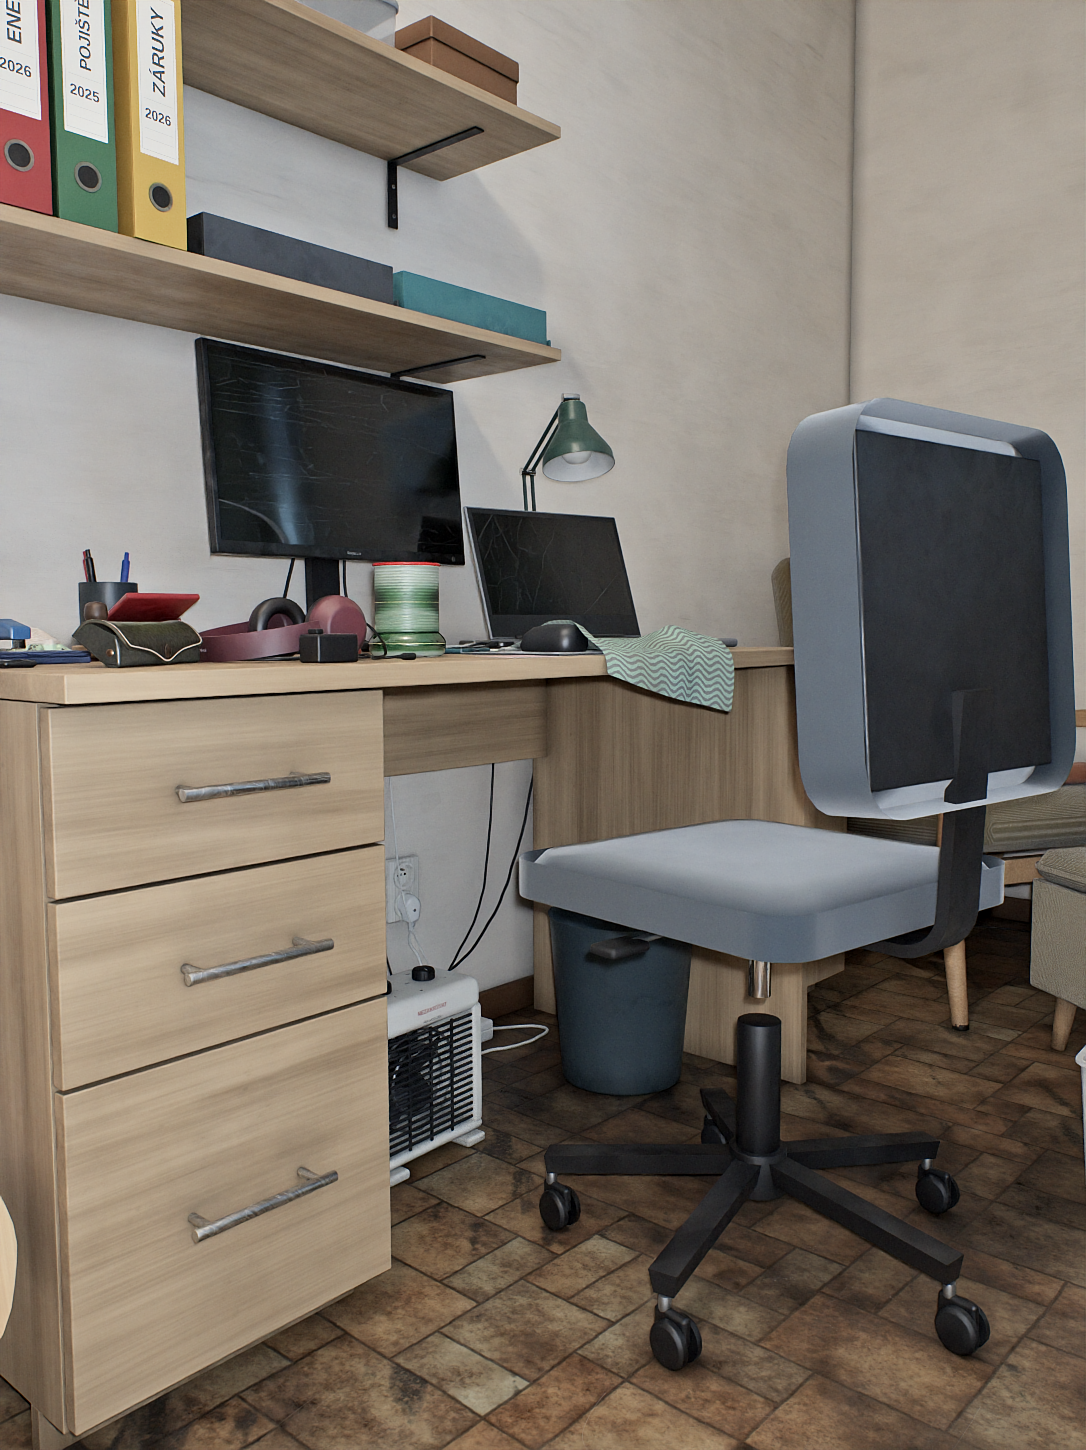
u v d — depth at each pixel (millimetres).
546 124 1927
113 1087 1068
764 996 1448
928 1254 1280
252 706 1158
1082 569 2950
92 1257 1061
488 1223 1545
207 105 1790
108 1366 1078
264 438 1696
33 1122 1071
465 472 2231
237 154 1832
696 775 2106
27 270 1470
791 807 1982
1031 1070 2065
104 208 1377
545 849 1519
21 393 1603
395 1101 1661
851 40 3241
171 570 1784
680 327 2718
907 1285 1396
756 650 1775
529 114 1896
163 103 1422
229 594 1861
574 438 1960
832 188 3204
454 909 2268
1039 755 1323
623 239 2548
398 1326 1318
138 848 1075
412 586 1426
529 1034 2258
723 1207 1360
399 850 2155
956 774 1208
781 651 1828
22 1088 1082
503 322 1897
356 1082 1282
